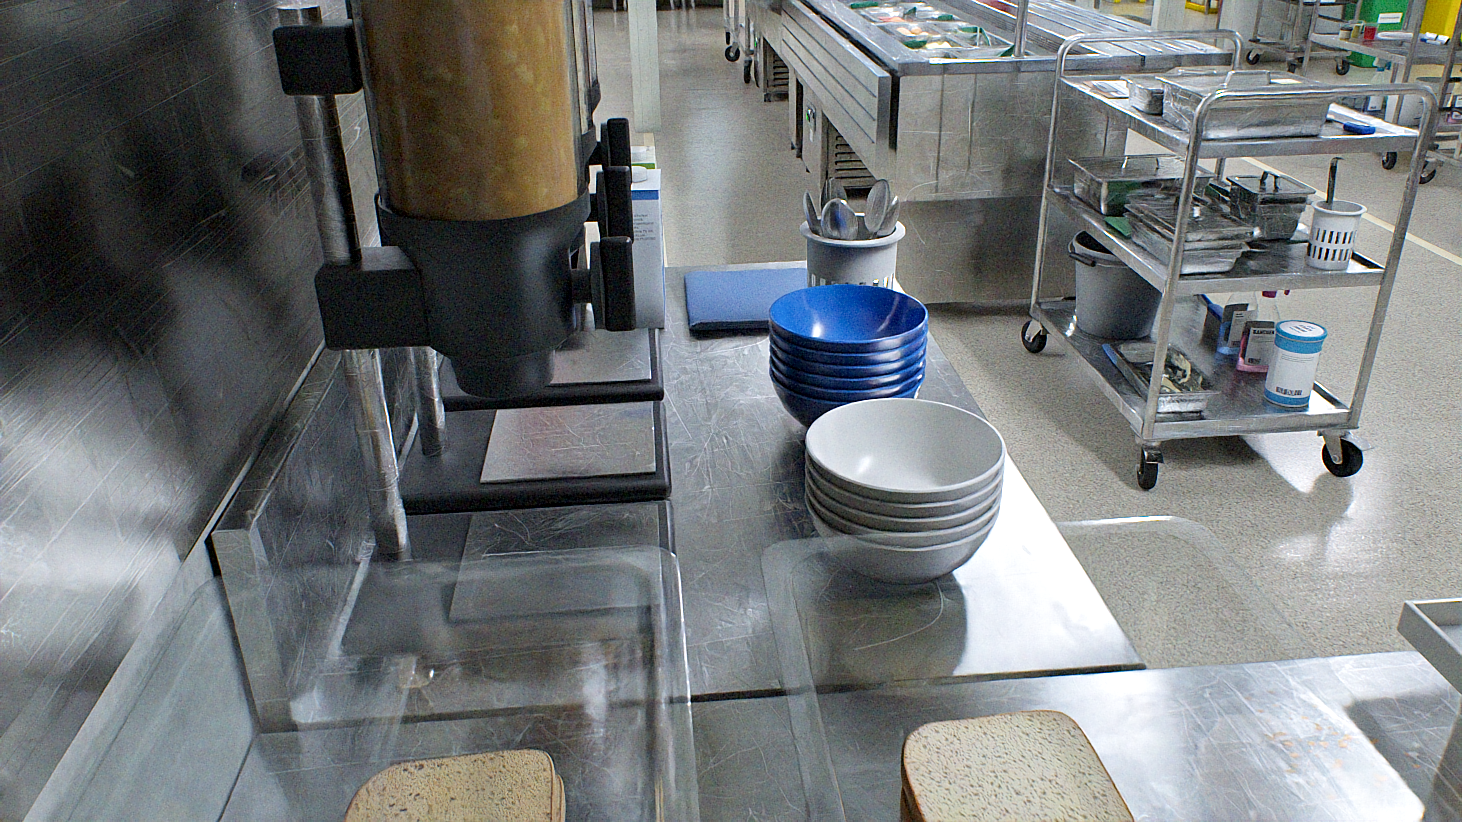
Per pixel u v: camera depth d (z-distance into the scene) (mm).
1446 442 2948
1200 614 2304
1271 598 2349
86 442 537
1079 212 3040
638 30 6159
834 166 5016
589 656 798
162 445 620
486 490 968
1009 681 767
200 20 707
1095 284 3153
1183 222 2469
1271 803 666
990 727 669
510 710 753
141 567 587
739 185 5360
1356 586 2383
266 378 793
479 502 966
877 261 1206
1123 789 677
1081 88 2985
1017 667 780
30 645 480
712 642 810
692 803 673
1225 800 668
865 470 903
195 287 676
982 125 3385
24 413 485
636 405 1103
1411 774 685
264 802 679
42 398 500
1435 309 3791
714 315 1355
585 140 894
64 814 506
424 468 1004
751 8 7283
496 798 624
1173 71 6521
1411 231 4558
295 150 888
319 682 778
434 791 630
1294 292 3957
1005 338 3625
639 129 6394
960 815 608
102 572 545
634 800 676
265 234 807
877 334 1112
